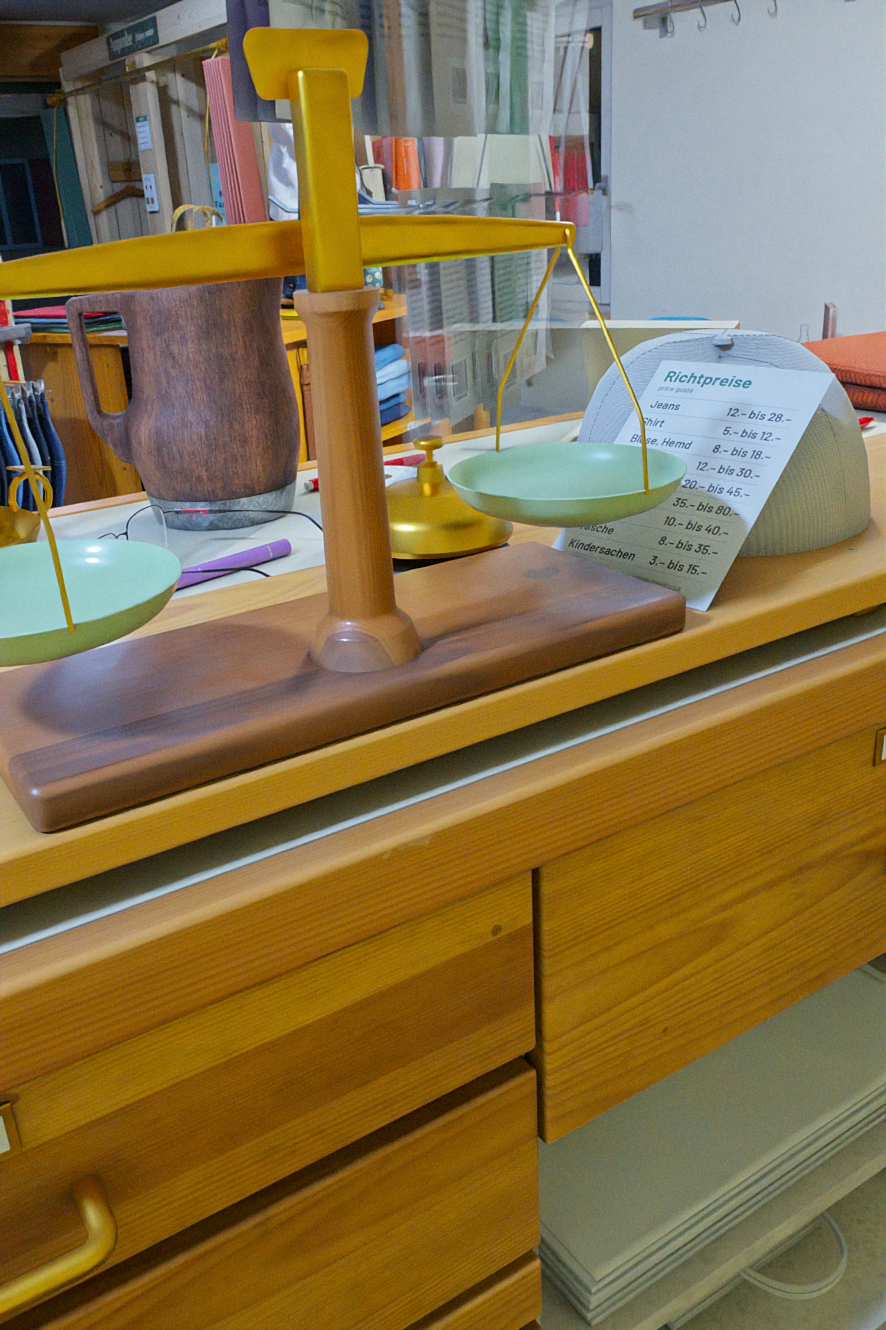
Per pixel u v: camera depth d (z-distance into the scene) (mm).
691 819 551
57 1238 422
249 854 432
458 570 569
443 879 454
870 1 3129
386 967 471
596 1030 560
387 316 2677
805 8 3302
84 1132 414
